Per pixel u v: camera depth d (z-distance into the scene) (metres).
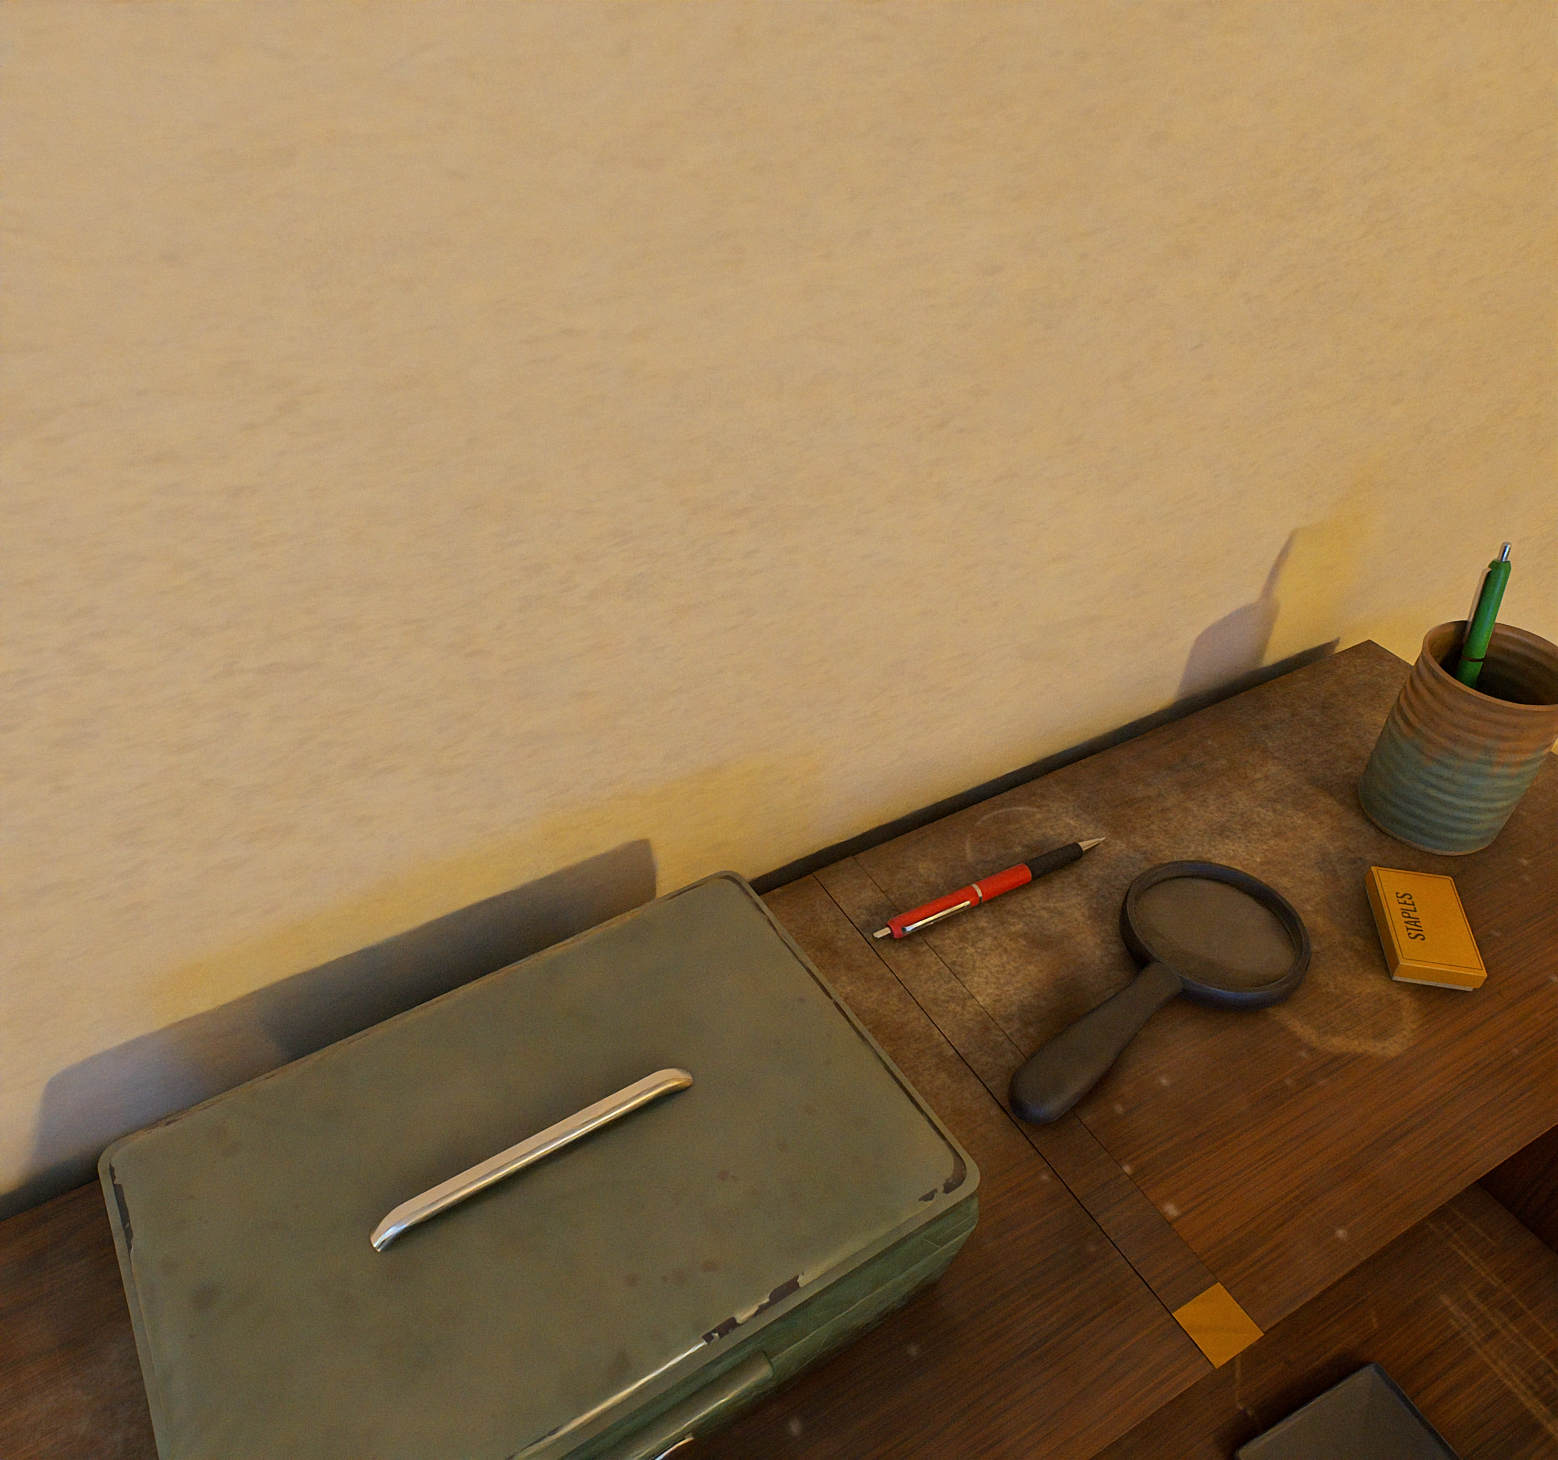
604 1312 0.353
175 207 0.311
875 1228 0.377
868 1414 0.411
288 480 0.367
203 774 0.411
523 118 0.341
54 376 0.319
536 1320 0.351
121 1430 0.404
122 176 0.301
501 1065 0.416
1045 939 0.570
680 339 0.407
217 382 0.340
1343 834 0.628
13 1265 0.444
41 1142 0.469
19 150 0.289
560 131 0.348
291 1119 0.399
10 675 0.358
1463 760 0.580
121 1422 0.405
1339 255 0.559
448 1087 0.409
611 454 0.419
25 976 0.421
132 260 0.313
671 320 0.401
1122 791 0.650
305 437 0.362
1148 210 0.482
